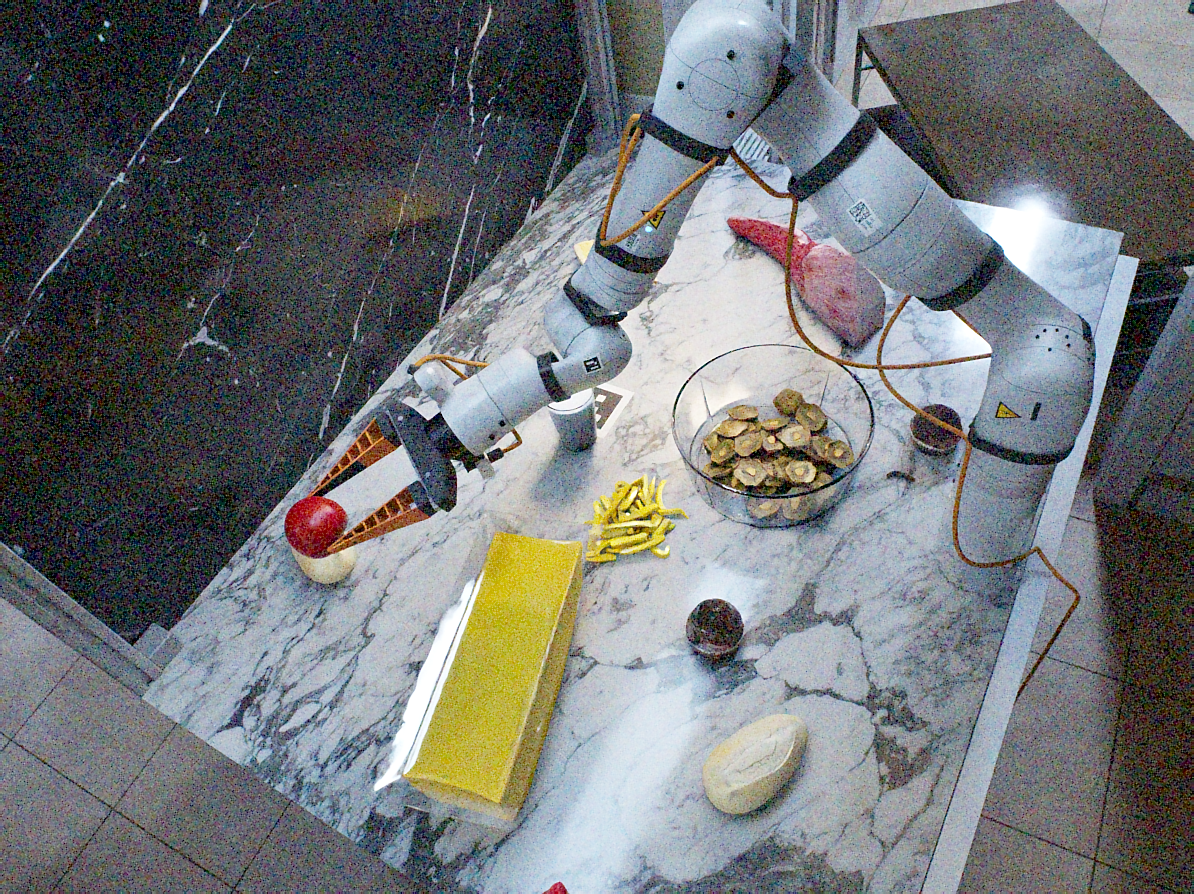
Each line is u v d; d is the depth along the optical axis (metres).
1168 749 1.634
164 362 0.987
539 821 0.904
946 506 1.010
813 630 0.991
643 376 1.274
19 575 0.868
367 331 1.275
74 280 0.863
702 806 0.889
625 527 1.099
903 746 0.896
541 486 1.177
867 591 1.011
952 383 1.182
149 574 1.064
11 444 0.859
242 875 1.747
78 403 0.909
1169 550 1.885
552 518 1.142
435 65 1.219
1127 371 2.167
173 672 1.080
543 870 0.873
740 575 1.049
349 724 1.003
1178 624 1.780
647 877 0.855
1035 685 1.750
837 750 0.904
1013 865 1.554
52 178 0.811
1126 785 1.607
